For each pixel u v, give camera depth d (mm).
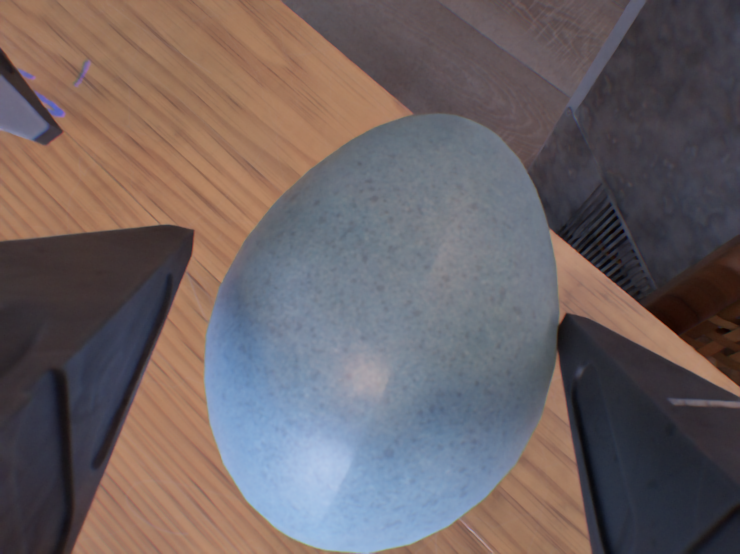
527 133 1159
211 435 238
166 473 233
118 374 73
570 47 1222
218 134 277
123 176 269
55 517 64
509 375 89
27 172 267
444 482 88
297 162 275
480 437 88
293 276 89
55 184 266
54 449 59
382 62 1192
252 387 88
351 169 98
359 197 92
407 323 84
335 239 89
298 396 85
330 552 227
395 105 286
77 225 261
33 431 52
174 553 225
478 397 86
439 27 1223
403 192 92
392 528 91
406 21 1224
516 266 92
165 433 237
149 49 289
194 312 252
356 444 84
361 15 1224
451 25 1226
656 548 72
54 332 58
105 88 282
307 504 89
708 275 330
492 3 1246
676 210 724
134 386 83
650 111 718
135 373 84
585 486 90
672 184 717
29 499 55
